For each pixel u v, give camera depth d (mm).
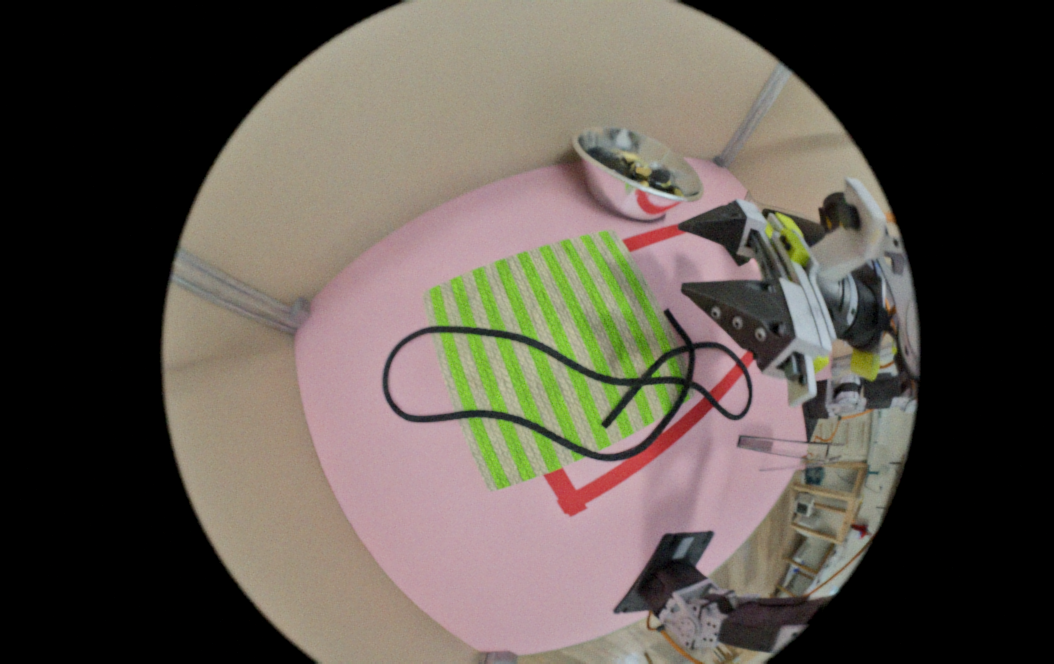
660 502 246
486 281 290
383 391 255
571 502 246
